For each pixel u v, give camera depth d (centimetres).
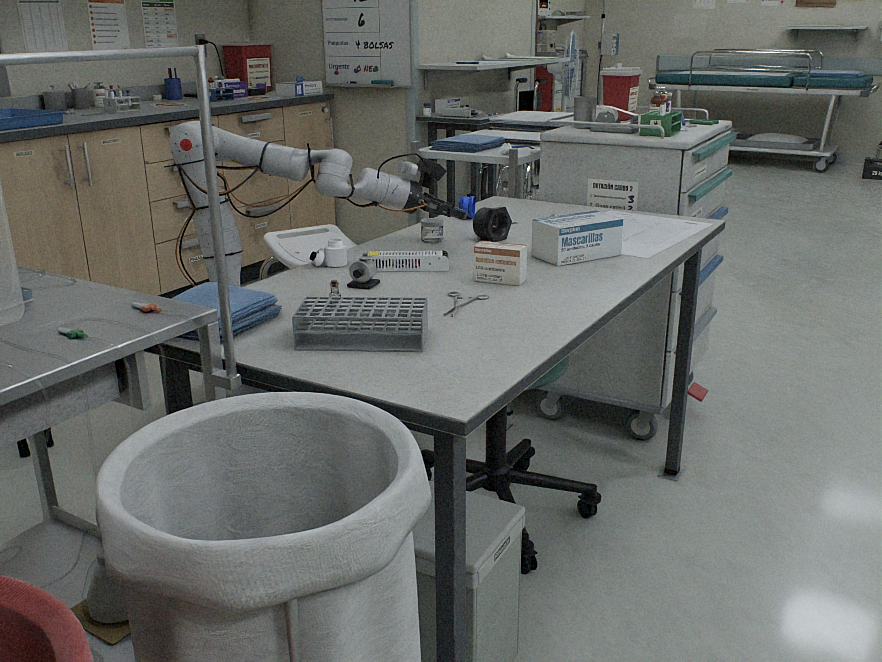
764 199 626.0
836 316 378.0
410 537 97.4
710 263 276.2
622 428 276.0
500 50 503.0
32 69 370.2
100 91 387.1
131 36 410.6
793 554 209.9
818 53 765.6
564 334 143.8
